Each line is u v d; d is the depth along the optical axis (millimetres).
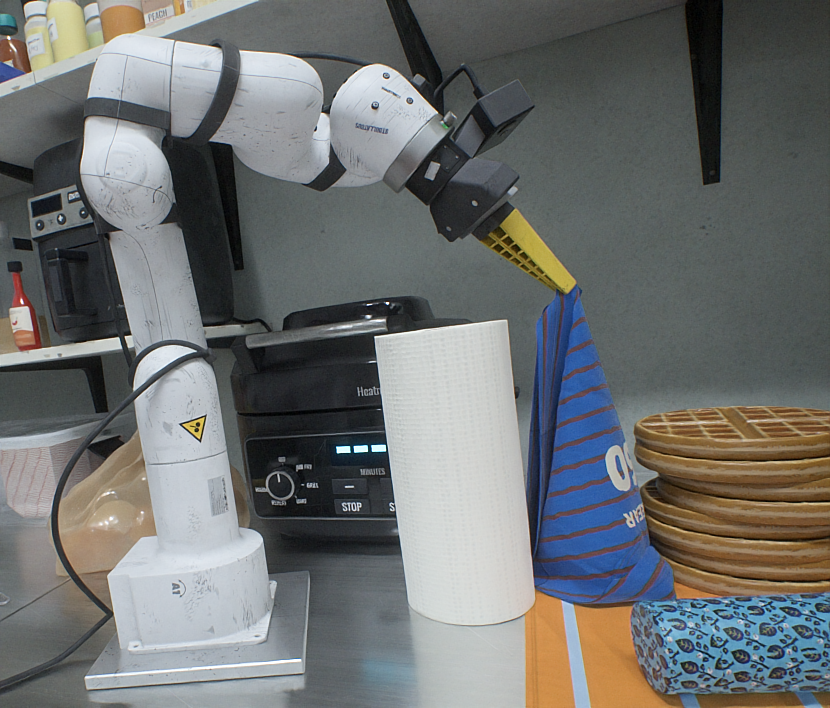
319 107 538
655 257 962
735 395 954
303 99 522
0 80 937
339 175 608
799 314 907
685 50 903
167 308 653
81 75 873
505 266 1046
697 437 540
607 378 1017
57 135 1087
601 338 1010
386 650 524
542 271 573
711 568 547
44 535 1023
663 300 968
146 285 648
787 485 503
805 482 499
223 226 1117
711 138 900
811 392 917
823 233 880
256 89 515
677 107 919
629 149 950
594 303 1005
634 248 971
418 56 911
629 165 954
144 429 548
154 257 642
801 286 900
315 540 825
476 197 534
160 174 520
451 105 1034
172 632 543
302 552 786
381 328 656
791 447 500
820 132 862
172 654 537
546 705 424
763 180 895
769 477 503
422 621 566
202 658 524
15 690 537
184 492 547
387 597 625
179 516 550
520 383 1070
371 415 705
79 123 1046
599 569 556
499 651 500
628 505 562
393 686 470
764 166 892
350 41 876
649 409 1002
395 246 1109
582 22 911
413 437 542
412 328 669
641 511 578
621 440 581
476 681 463
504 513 536
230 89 510
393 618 579
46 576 820
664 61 915
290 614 585
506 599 543
